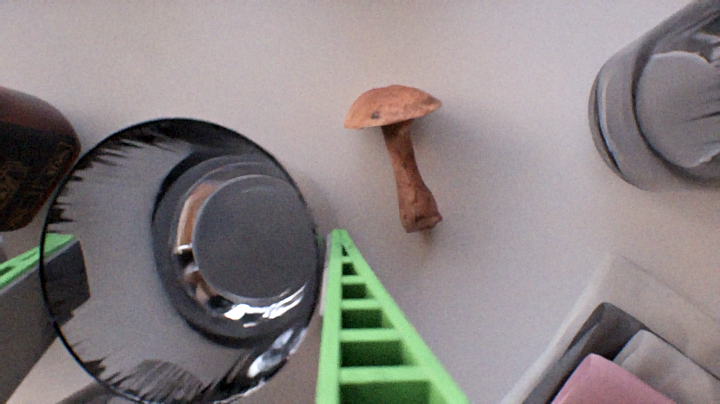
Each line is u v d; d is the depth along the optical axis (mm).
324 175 221
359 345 87
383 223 219
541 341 216
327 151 221
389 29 221
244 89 223
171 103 224
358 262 119
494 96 219
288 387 220
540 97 218
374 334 88
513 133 218
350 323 99
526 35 218
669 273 214
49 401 224
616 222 216
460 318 218
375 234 220
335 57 221
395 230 219
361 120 191
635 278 205
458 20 220
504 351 217
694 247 214
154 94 224
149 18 225
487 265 218
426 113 187
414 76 220
